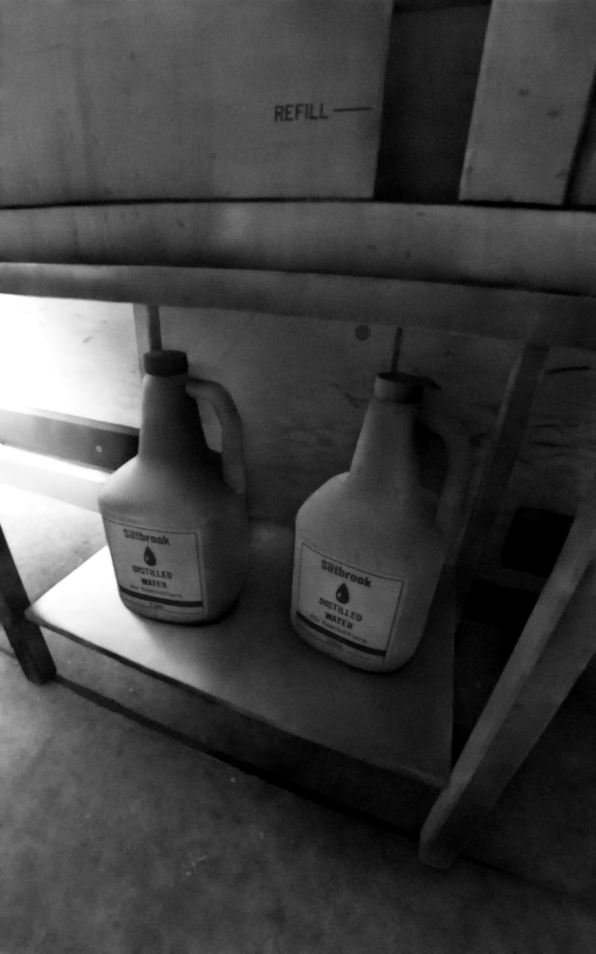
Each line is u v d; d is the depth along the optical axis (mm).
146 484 407
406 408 348
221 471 449
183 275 191
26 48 202
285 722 366
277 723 368
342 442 612
